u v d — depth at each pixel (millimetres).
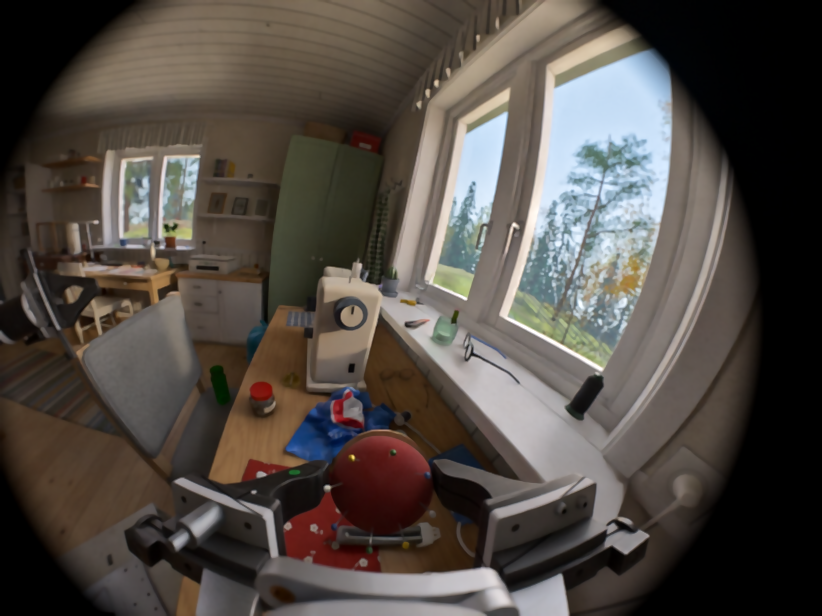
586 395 239
